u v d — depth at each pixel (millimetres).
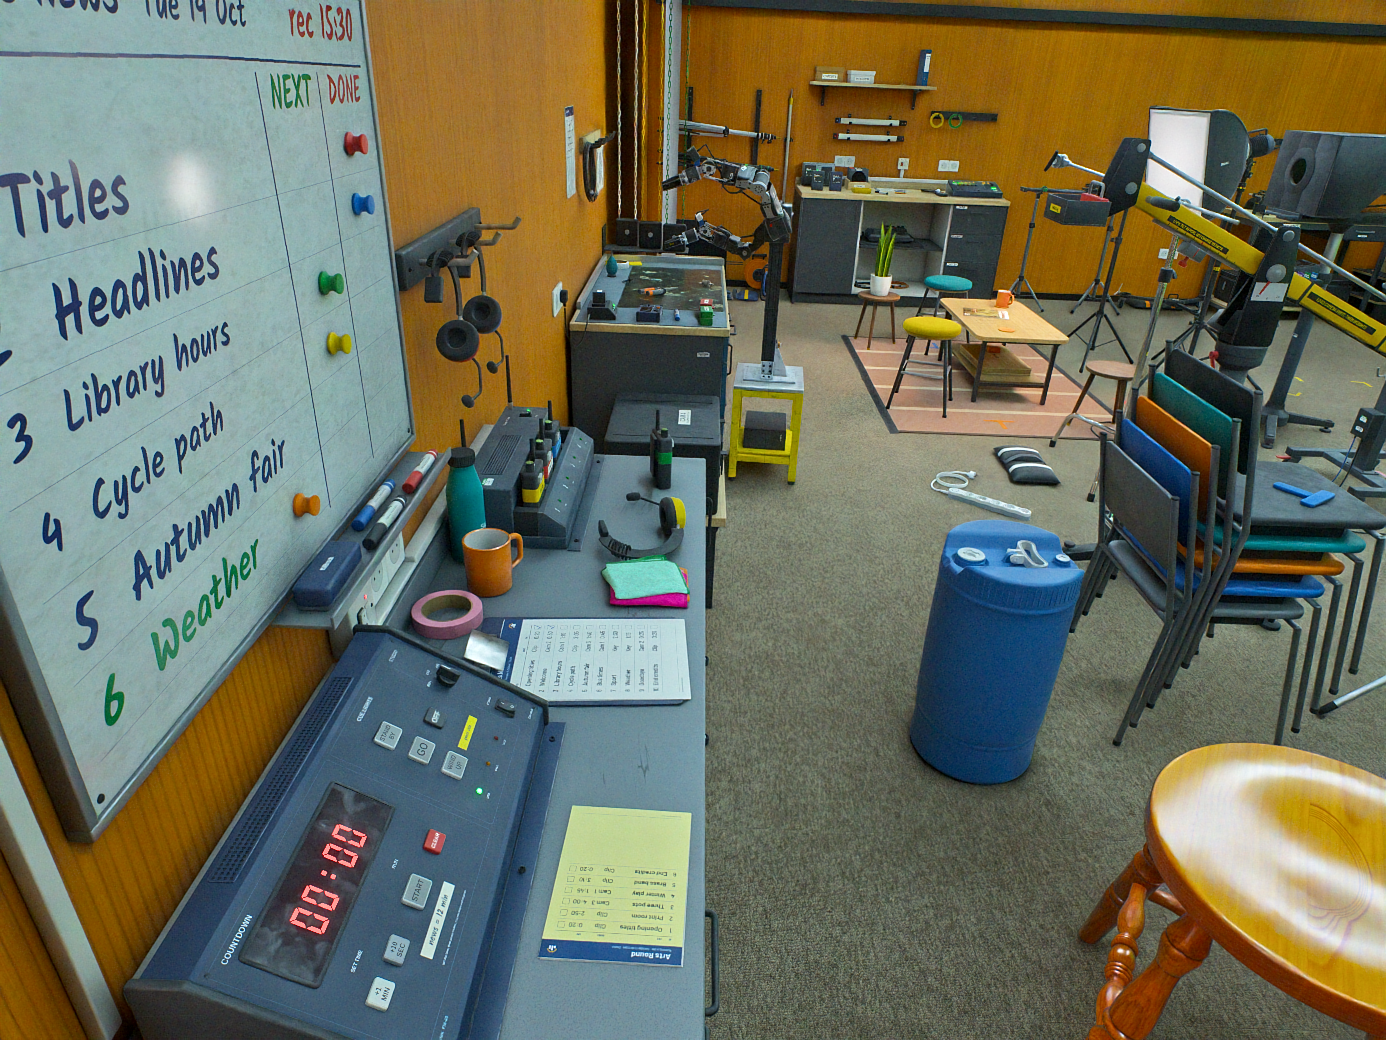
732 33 7075
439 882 899
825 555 3550
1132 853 2222
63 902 662
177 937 739
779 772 2431
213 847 907
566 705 1256
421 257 1453
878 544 3653
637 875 995
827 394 5368
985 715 2290
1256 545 2324
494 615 1459
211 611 853
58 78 625
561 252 3045
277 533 983
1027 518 3903
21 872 629
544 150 2645
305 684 1113
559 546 1664
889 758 2499
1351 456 4473
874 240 7409
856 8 6938
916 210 7662
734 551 3550
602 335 3191
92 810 685
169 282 765
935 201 7081
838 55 7143
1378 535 2286
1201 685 2868
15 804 610
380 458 1300
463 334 1522
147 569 749
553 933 925
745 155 7496
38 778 656
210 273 828
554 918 941
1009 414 5157
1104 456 2664
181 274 782
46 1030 674
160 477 763
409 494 1269
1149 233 7773
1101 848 2233
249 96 888
